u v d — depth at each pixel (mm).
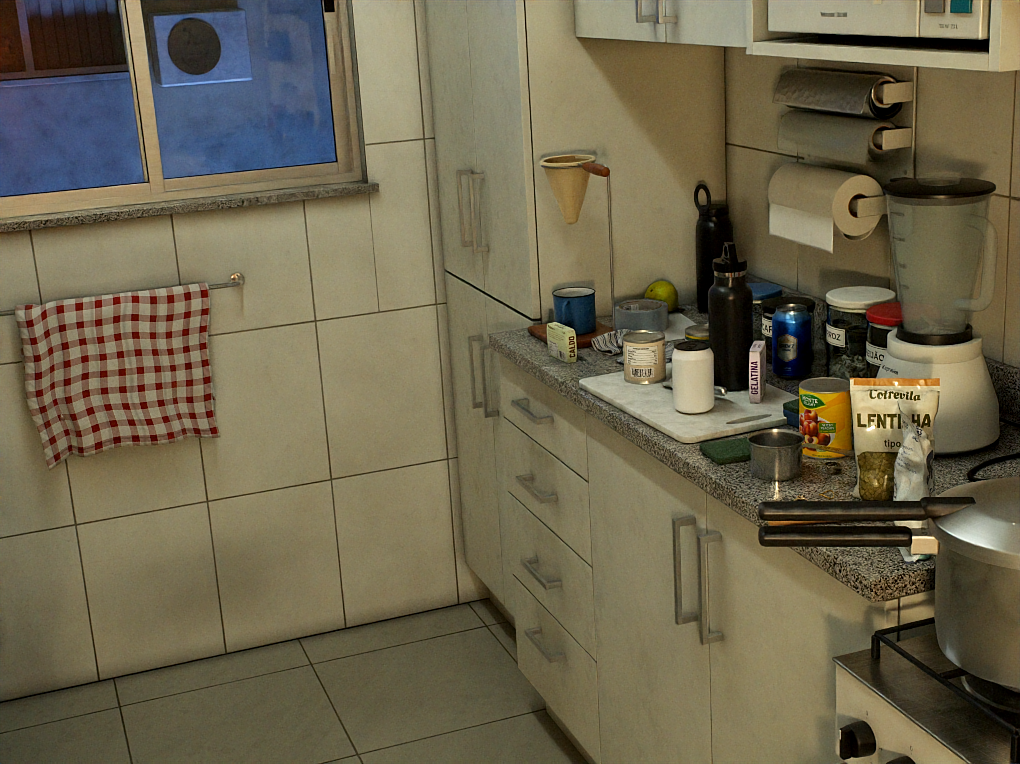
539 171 2840
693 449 2137
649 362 2424
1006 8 1535
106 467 3299
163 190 3247
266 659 3476
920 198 1958
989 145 2194
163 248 3221
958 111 2251
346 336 3423
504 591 3386
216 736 3138
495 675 3330
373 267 3404
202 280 3269
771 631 1962
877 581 1667
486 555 3482
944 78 2272
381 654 3467
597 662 2629
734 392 2362
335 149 3396
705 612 2087
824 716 1859
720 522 2059
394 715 3179
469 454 3489
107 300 3145
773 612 1948
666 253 2984
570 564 2687
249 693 3317
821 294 2710
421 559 3640
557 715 2896
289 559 3513
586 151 2865
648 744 2453
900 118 2385
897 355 2058
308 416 3439
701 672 2201
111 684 3401
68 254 3153
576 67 2813
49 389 3150
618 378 2481
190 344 3240
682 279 3013
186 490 3379
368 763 2995
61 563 3318
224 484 3408
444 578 3676
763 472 1993
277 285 3333
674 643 2282
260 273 3312
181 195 3257
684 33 2365
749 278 2918
